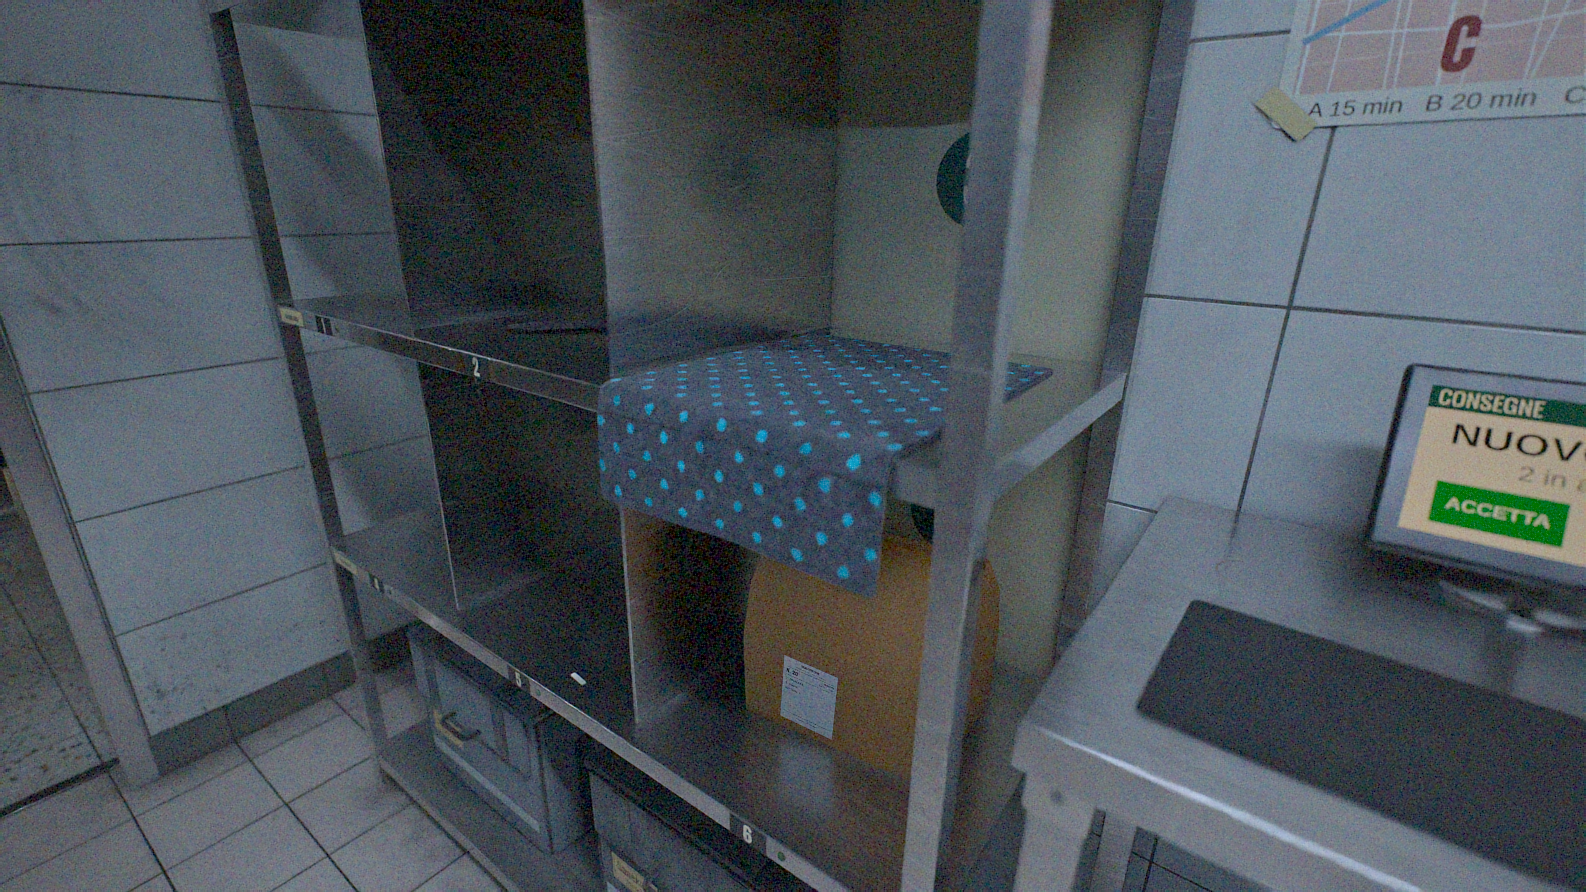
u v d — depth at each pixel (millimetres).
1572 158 586
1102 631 568
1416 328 672
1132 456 856
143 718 1503
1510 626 584
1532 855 377
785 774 818
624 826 1031
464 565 1117
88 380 1322
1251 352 756
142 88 1295
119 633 1439
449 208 980
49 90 1206
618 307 728
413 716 1737
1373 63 641
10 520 2582
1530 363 632
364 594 1816
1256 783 423
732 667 1001
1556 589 538
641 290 747
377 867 1351
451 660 1280
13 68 1170
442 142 954
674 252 772
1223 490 807
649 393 672
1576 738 460
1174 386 809
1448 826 393
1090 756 447
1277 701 489
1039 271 847
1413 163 644
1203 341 780
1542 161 597
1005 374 481
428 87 925
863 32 900
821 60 897
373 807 1481
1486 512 565
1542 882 364
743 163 826
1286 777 427
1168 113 709
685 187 764
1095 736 458
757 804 778
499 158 1020
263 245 1143
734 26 770
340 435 1689
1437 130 629
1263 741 453
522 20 1004
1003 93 411
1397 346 684
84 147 1253
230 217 1436
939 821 588
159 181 1341
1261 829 395
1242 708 482
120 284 1328
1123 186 771
